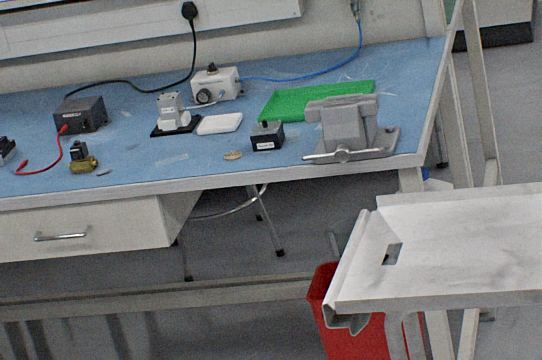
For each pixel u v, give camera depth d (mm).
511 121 4730
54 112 3132
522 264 1888
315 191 4533
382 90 2972
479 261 1923
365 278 1950
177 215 2901
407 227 2073
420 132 2701
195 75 3161
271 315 3803
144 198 2797
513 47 5437
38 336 3988
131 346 3810
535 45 5403
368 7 3257
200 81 3123
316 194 4508
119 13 3344
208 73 3134
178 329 3844
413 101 2869
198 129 2958
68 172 2919
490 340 3432
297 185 4612
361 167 2647
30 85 3549
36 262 4485
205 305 3721
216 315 3873
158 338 3820
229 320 3828
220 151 2840
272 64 3308
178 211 2910
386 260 2063
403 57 3147
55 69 3513
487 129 4093
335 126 2575
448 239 2007
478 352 3392
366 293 1908
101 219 2842
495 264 1905
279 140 2779
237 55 3386
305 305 3814
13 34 3433
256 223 4397
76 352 3846
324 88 3039
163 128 3005
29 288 4309
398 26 3262
